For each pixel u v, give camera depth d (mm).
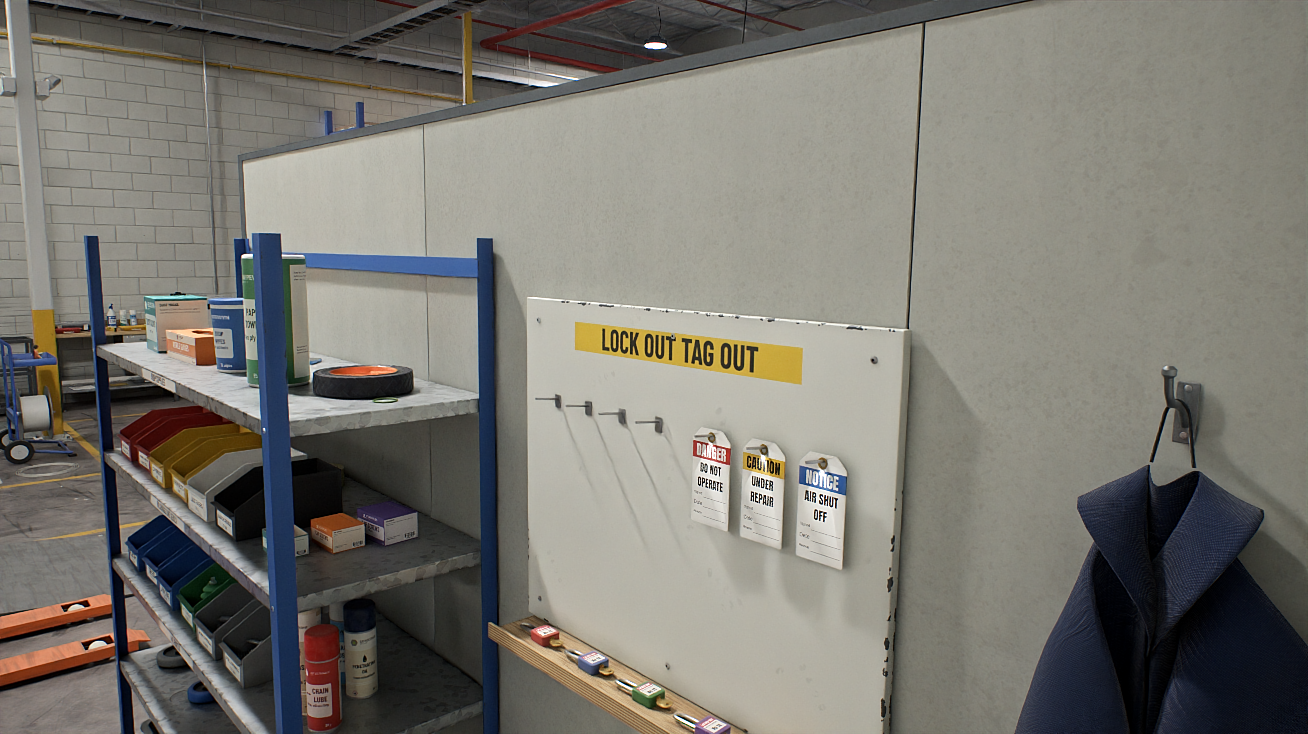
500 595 1813
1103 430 893
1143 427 864
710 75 1256
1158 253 842
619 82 1400
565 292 1559
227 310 1993
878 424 1067
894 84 1038
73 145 9627
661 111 1338
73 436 8156
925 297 1030
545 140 1566
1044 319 928
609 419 1459
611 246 1453
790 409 1168
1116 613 855
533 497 1650
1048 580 948
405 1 12037
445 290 1880
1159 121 832
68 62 9514
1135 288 859
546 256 1593
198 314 2416
